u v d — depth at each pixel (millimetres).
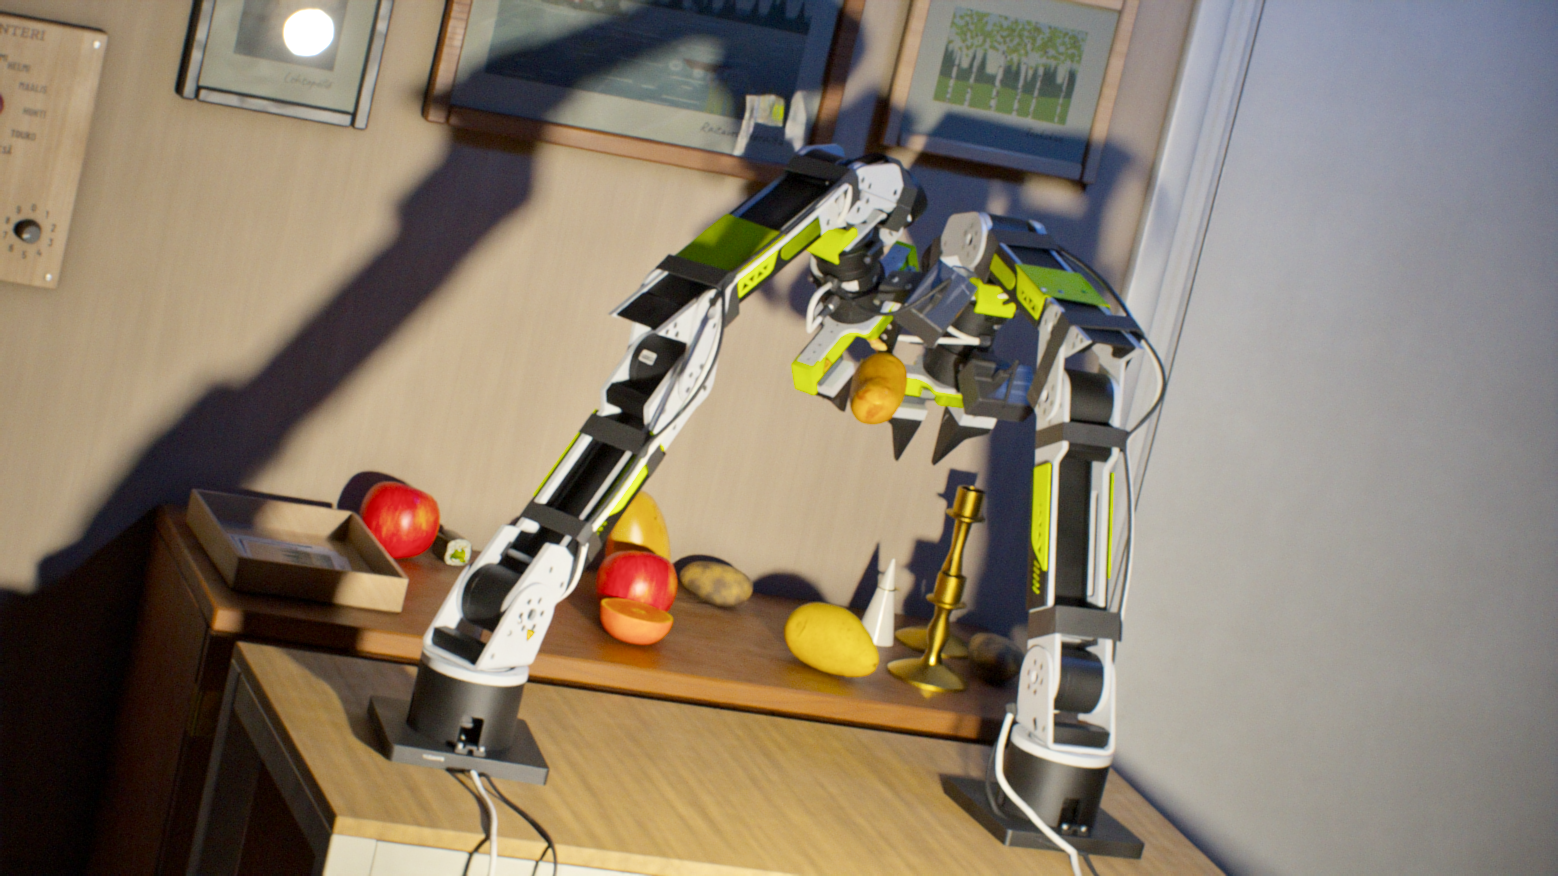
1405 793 5036
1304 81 4773
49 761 4596
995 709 4511
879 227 4203
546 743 4062
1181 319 4804
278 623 4248
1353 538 4933
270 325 4538
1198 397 4837
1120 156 4737
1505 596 5004
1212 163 4753
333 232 4530
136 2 4413
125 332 4499
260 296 4527
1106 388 4193
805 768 4174
